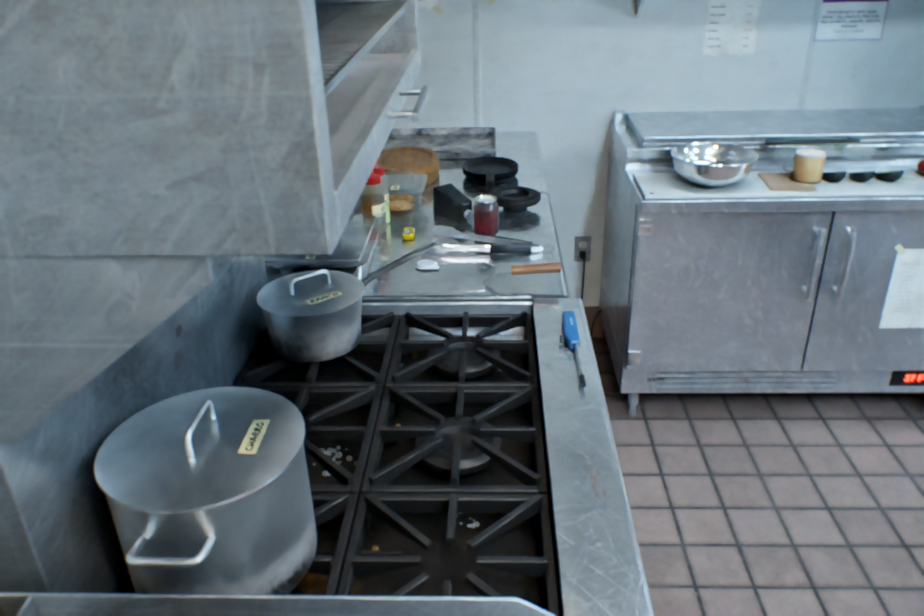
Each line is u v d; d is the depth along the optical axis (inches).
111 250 26.17
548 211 85.28
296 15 22.50
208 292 52.77
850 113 109.79
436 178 96.14
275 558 37.04
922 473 99.26
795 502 95.00
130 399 41.44
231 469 35.22
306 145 24.26
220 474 34.92
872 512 93.11
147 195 25.21
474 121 116.90
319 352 58.32
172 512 33.42
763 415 111.47
